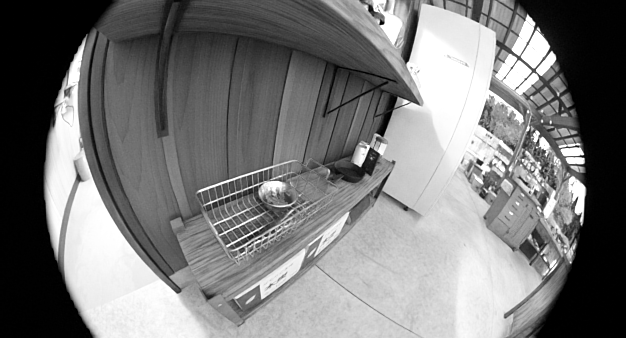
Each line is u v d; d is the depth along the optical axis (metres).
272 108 0.460
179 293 0.445
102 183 0.141
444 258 0.946
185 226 0.354
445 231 1.233
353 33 0.168
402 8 0.642
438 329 0.479
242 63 0.306
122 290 0.264
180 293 0.447
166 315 0.330
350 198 0.647
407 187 1.275
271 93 0.426
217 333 0.380
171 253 0.386
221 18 0.135
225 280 0.284
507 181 1.239
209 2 0.079
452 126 0.897
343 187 0.702
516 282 0.603
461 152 0.903
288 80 0.435
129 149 0.194
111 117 0.127
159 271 0.340
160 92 0.147
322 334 0.490
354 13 0.127
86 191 0.420
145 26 0.065
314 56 0.437
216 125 0.354
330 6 0.104
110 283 0.230
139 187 0.244
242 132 0.427
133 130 0.187
